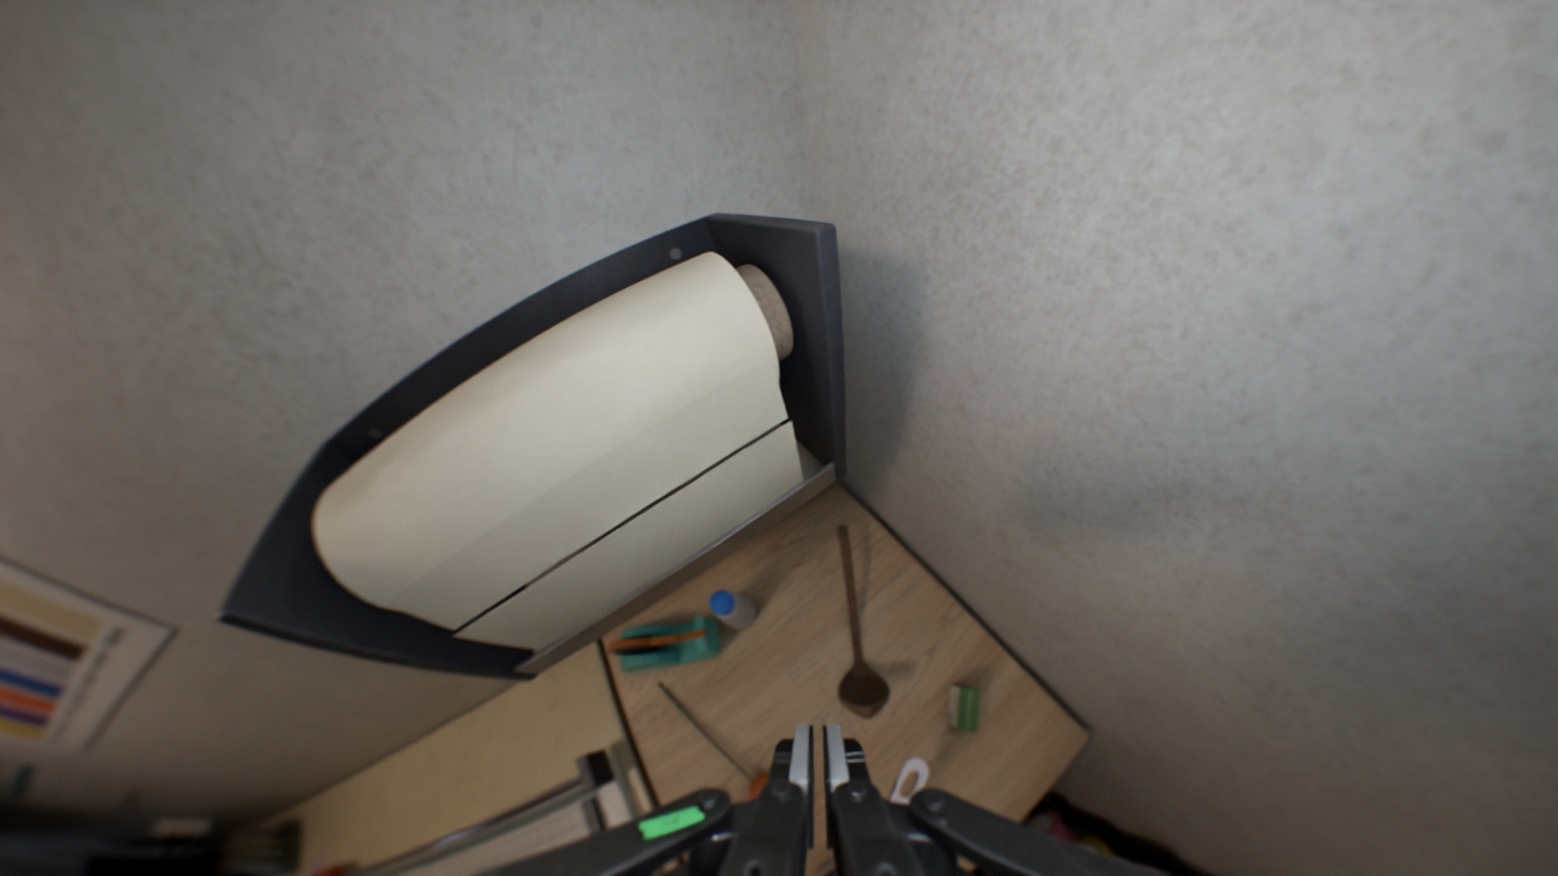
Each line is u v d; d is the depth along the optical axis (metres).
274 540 0.084
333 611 0.101
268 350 0.096
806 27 0.155
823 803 0.312
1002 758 0.300
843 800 0.054
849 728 0.374
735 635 0.494
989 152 0.135
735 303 0.168
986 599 0.406
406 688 0.310
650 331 0.155
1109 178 0.096
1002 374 0.220
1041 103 0.098
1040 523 0.255
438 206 0.129
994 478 0.285
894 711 0.377
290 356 0.107
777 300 0.195
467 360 0.187
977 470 0.302
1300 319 0.055
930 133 0.154
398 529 0.114
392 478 0.114
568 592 0.196
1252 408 0.084
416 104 0.090
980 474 0.301
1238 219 0.062
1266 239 0.056
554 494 0.155
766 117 0.205
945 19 0.099
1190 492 0.126
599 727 0.411
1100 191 0.103
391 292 0.137
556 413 0.142
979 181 0.151
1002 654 0.390
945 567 0.472
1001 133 0.123
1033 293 0.166
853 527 0.587
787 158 0.237
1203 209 0.071
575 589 0.199
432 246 0.140
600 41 0.121
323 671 0.205
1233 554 0.109
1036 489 0.243
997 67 0.101
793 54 0.178
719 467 0.209
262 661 0.143
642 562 0.226
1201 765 0.143
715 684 0.445
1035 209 0.135
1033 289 0.164
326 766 0.257
